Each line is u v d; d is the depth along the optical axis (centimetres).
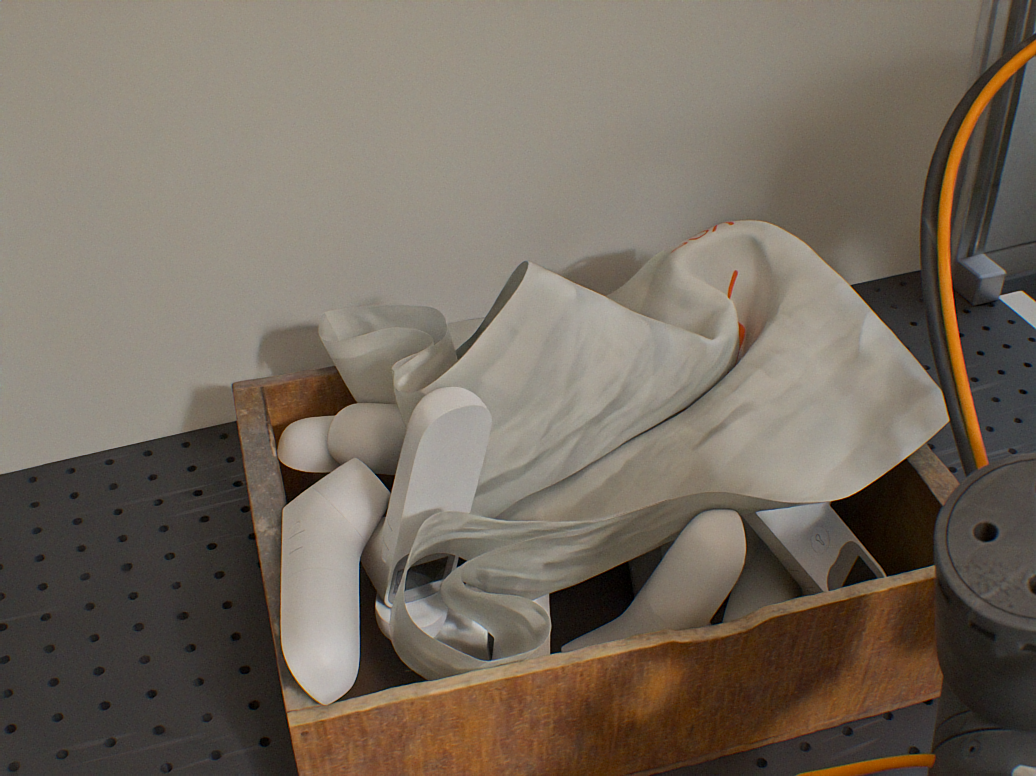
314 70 68.9
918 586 55.7
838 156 86.4
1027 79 171.4
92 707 62.0
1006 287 190.0
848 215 90.1
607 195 81.3
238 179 71.1
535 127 76.3
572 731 54.8
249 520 73.5
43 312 71.3
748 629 53.9
